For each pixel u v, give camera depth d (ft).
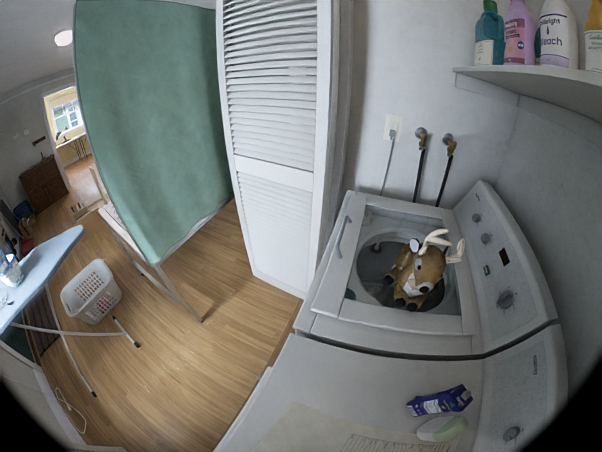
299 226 3.191
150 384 1.918
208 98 2.872
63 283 3.162
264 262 4.252
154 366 2.335
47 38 2.140
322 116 2.163
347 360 1.059
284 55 2.051
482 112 2.055
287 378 0.954
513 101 1.670
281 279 4.267
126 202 1.870
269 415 0.683
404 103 2.555
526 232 1.360
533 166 1.396
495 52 1.137
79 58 0.966
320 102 2.098
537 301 0.567
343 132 2.754
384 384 0.831
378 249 1.968
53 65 4.449
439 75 2.144
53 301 2.427
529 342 0.406
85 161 12.502
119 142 1.712
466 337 0.958
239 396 2.187
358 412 0.668
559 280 0.577
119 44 1.315
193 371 2.499
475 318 1.081
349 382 0.896
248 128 2.797
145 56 1.701
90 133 1.336
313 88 2.095
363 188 3.461
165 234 2.540
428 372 0.815
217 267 5.088
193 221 3.108
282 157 2.696
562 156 0.851
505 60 0.956
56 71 5.482
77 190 8.203
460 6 1.480
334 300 1.501
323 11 1.594
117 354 2.217
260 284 4.692
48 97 8.361
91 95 1.239
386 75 2.475
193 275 4.759
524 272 0.861
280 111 2.415
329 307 1.444
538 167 1.292
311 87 2.112
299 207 3.000
